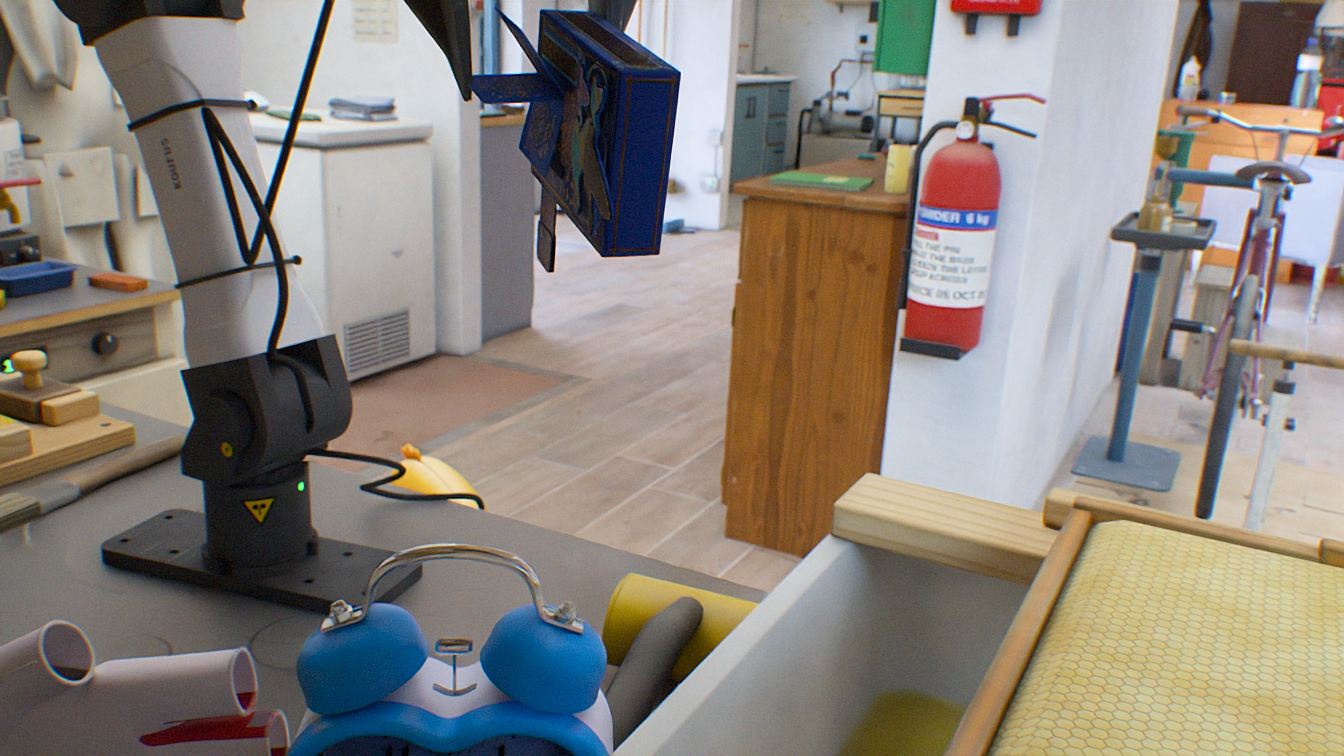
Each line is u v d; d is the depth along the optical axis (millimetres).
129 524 782
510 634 402
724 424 3601
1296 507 3165
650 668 550
